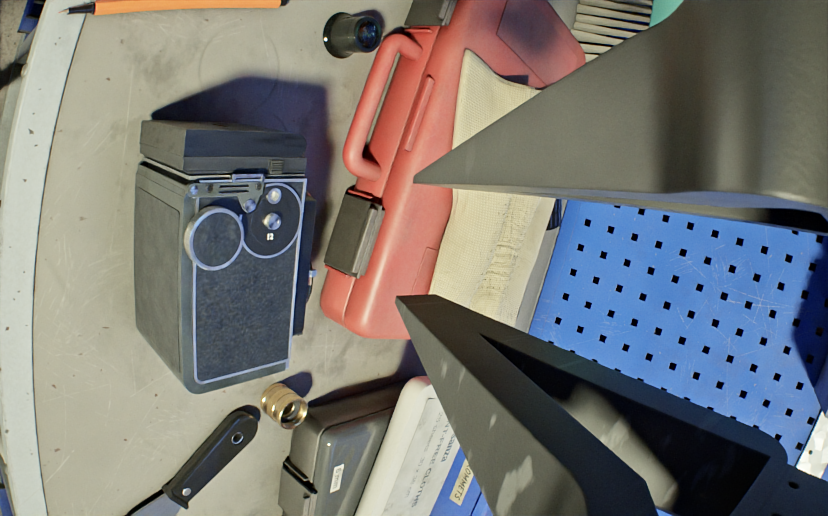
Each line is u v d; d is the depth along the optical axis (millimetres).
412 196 382
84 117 236
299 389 436
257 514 437
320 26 340
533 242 541
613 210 693
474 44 382
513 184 68
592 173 55
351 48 341
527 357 86
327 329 441
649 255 657
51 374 256
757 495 52
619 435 78
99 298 274
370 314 387
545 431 63
